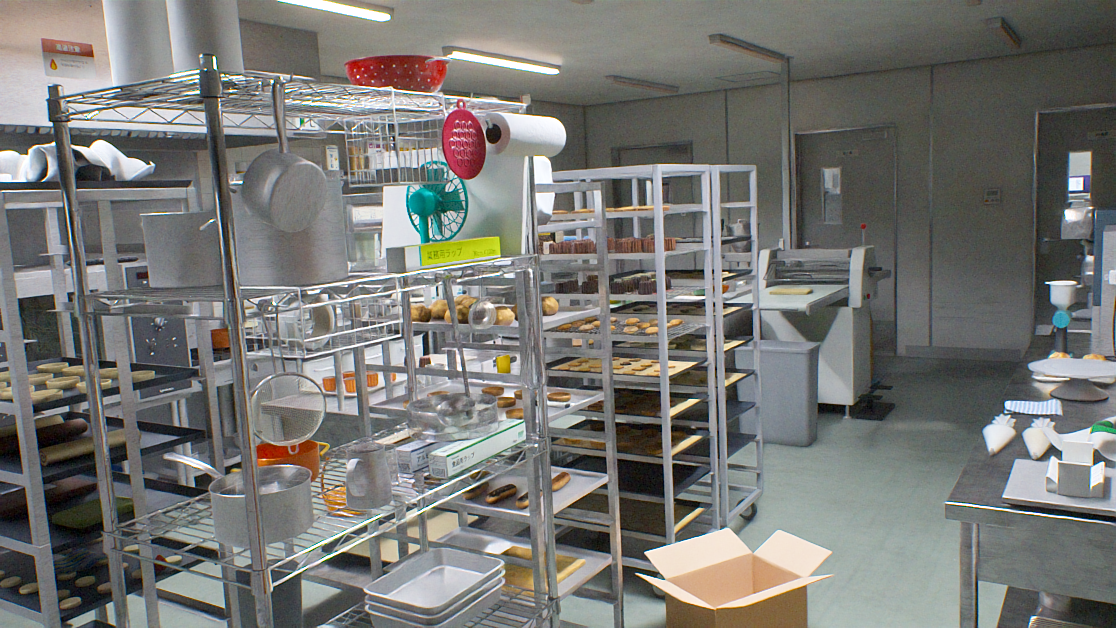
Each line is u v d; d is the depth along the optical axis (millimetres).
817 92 8035
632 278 3577
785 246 6793
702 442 4158
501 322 2418
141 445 2176
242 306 1415
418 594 2204
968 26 5711
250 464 1443
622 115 9090
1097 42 6781
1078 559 1897
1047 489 1944
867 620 3210
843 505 4362
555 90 7855
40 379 2185
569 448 3576
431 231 2226
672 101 8782
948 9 5093
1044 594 2836
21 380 1817
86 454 2100
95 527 2070
